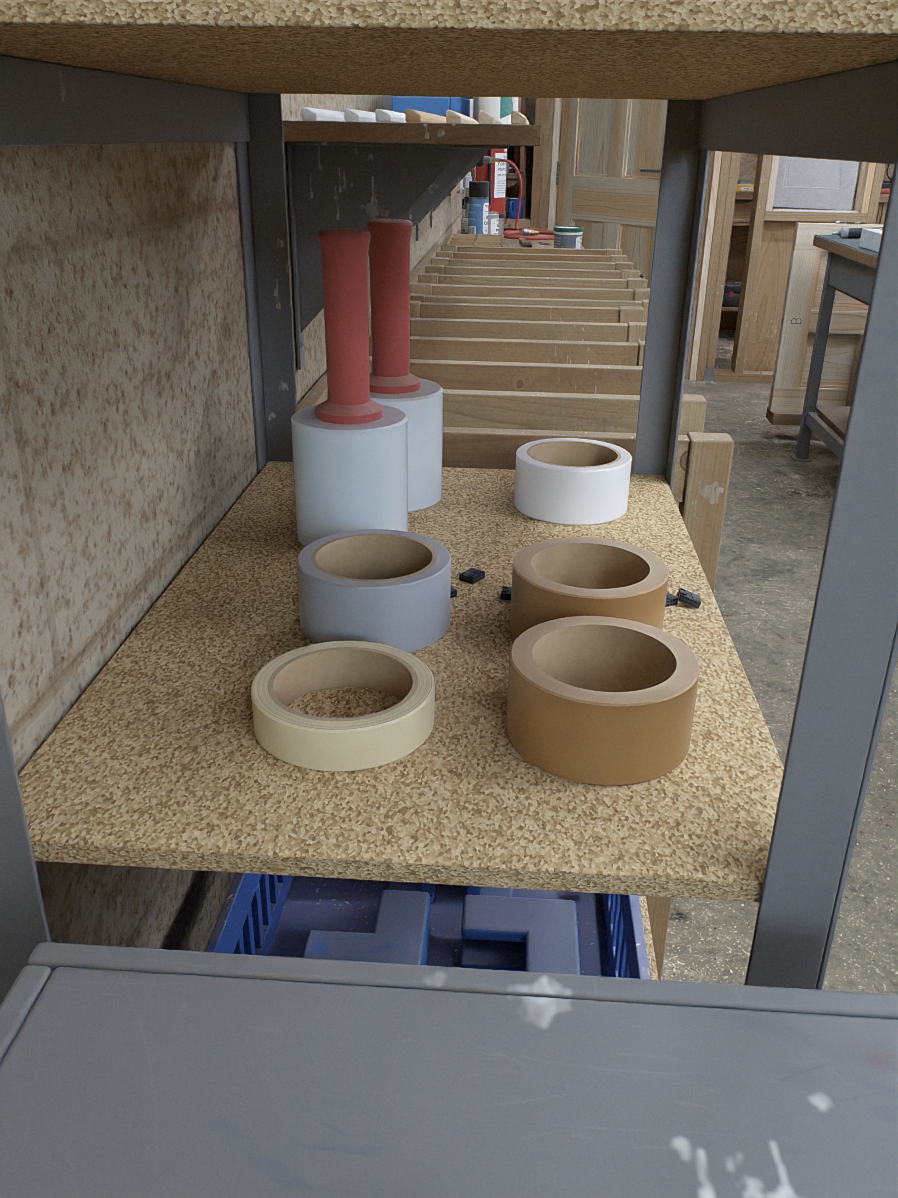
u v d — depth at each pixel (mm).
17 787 443
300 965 381
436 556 653
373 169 1040
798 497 3648
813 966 455
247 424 930
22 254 498
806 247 4033
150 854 459
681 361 913
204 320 790
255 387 941
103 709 565
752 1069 341
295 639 647
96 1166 305
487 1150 312
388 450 752
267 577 737
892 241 327
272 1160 308
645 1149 314
